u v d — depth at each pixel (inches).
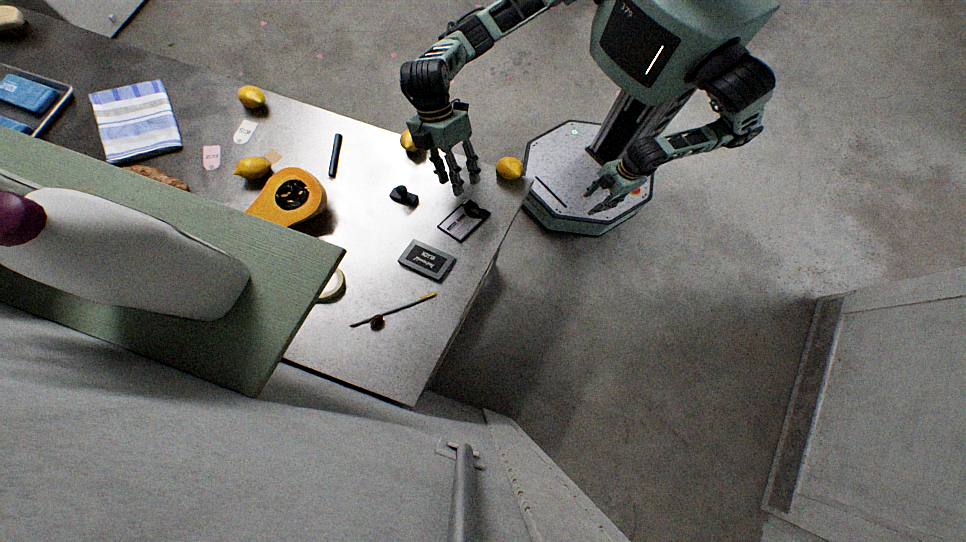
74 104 46.92
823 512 60.15
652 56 40.53
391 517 14.07
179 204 25.45
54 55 48.31
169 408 16.66
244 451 15.09
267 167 44.24
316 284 24.51
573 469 72.16
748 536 70.36
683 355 77.19
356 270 43.26
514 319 78.00
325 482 15.00
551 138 75.44
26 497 8.58
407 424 32.88
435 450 26.32
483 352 76.46
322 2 93.61
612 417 74.33
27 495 8.65
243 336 23.71
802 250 82.55
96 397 15.06
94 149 45.71
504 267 80.28
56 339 20.53
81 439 11.68
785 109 90.00
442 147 36.35
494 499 20.75
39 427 11.52
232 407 19.98
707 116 89.12
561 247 81.49
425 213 44.89
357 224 44.42
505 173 43.87
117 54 48.56
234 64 89.33
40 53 48.32
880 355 62.71
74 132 46.12
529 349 76.78
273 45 90.68
